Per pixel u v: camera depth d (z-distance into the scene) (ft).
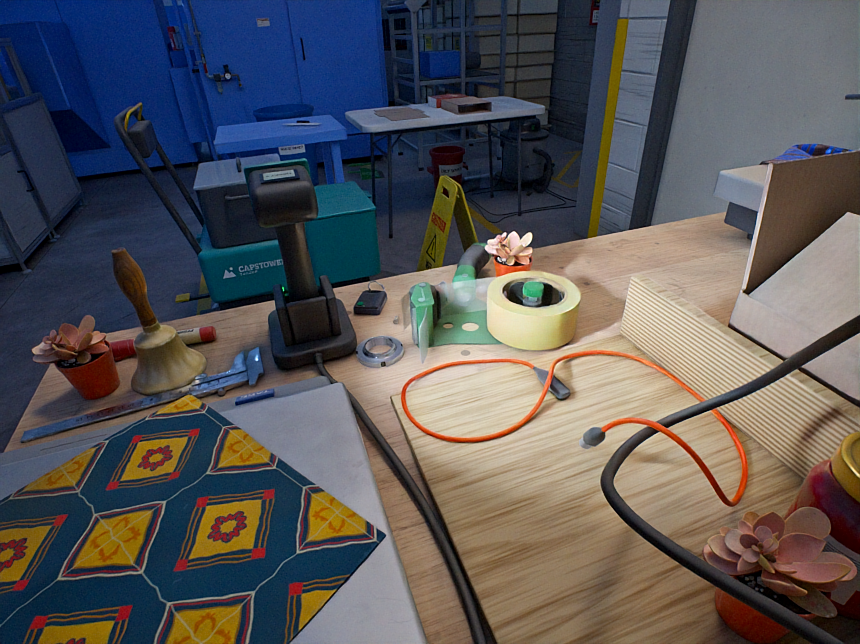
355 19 13.709
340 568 0.751
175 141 15.997
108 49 14.184
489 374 1.681
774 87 5.218
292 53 13.662
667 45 6.077
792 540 0.877
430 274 2.441
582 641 0.949
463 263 2.216
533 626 0.978
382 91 15.003
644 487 1.254
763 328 1.366
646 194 7.174
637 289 1.704
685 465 1.308
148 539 0.797
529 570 1.079
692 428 1.423
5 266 10.092
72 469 0.943
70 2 13.358
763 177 2.443
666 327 1.607
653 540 0.797
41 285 9.216
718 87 5.861
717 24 5.683
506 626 0.980
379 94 14.950
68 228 11.949
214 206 5.907
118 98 14.870
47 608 0.703
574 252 2.595
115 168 15.780
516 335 1.825
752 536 0.852
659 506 1.204
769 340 1.356
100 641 0.668
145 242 10.884
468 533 1.165
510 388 1.613
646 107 6.646
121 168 15.840
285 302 1.814
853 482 0.859
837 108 4.678
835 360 1.191
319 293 1.949
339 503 0.855
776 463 1.298
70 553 0.779
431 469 1.337
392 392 1.680
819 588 0.841
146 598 0.720
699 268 2.379
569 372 1.672
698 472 1.286
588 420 1.471
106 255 10.341
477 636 0.979
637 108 6.807
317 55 13.840
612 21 7.907
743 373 1.353
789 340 1.298
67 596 0.719
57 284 9.222
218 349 1.949
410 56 25.018
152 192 14.322
